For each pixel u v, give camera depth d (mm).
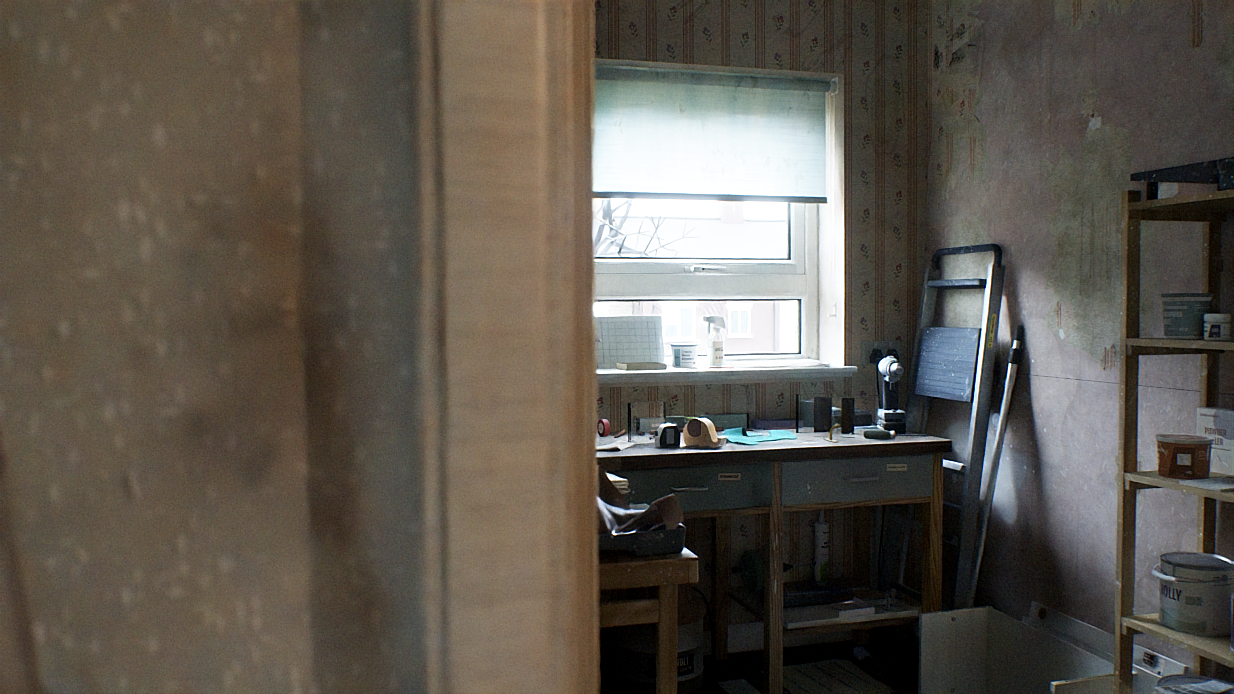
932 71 3590
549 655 478
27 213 412
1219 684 2303
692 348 3530
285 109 437
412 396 456
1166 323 2280
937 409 3599
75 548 421
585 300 586
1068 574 2948
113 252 421
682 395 3422
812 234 3750
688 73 3440
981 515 3355
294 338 442
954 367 3325
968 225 3401
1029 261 3100
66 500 420
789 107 3576
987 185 3297
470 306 445
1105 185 2780
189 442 432
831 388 3569
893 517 3521
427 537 444
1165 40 2562
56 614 420
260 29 434
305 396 444
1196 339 2236
